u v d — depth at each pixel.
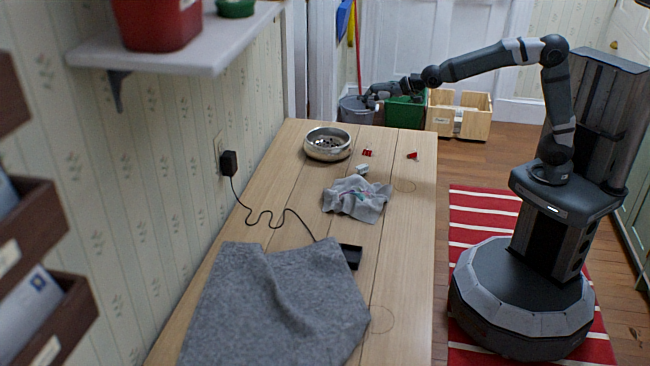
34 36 0.695
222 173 1.450
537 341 1.857
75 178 0.821
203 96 1.282
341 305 1.214
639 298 2.285
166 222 1.161
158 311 1.172
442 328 2.130
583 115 1.682
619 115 1.582
